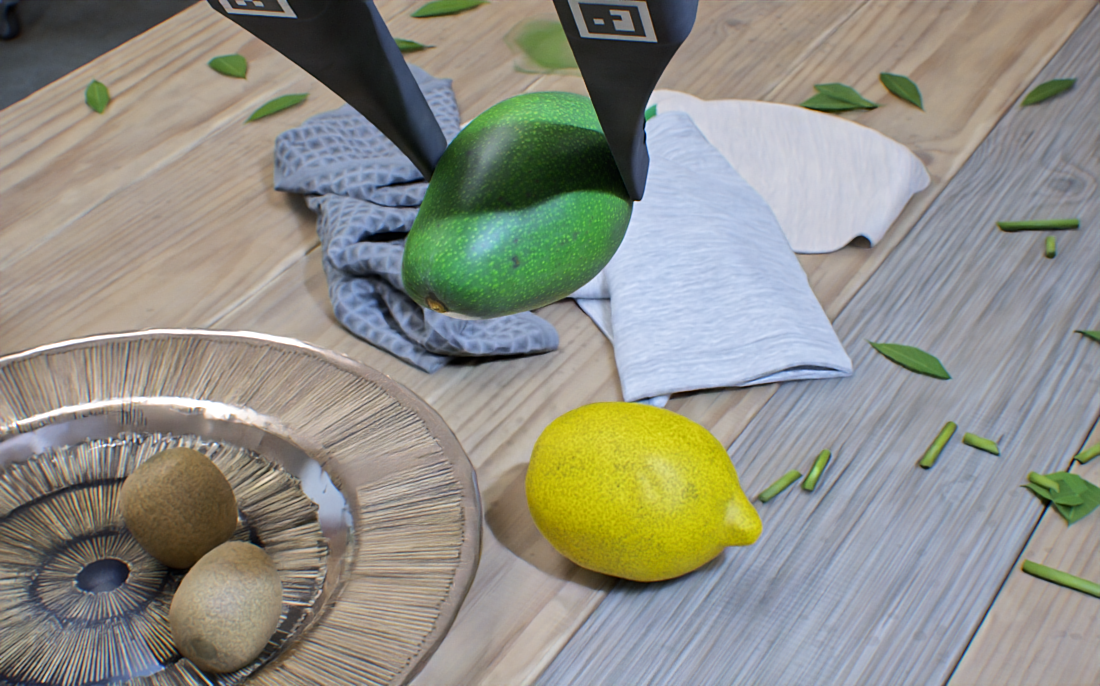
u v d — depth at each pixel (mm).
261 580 702
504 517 799
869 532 781
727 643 727
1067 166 1045
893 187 993
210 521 757
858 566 763
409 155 506
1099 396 857
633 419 730
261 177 1071
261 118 1136
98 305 959
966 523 784
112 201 1053
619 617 742
